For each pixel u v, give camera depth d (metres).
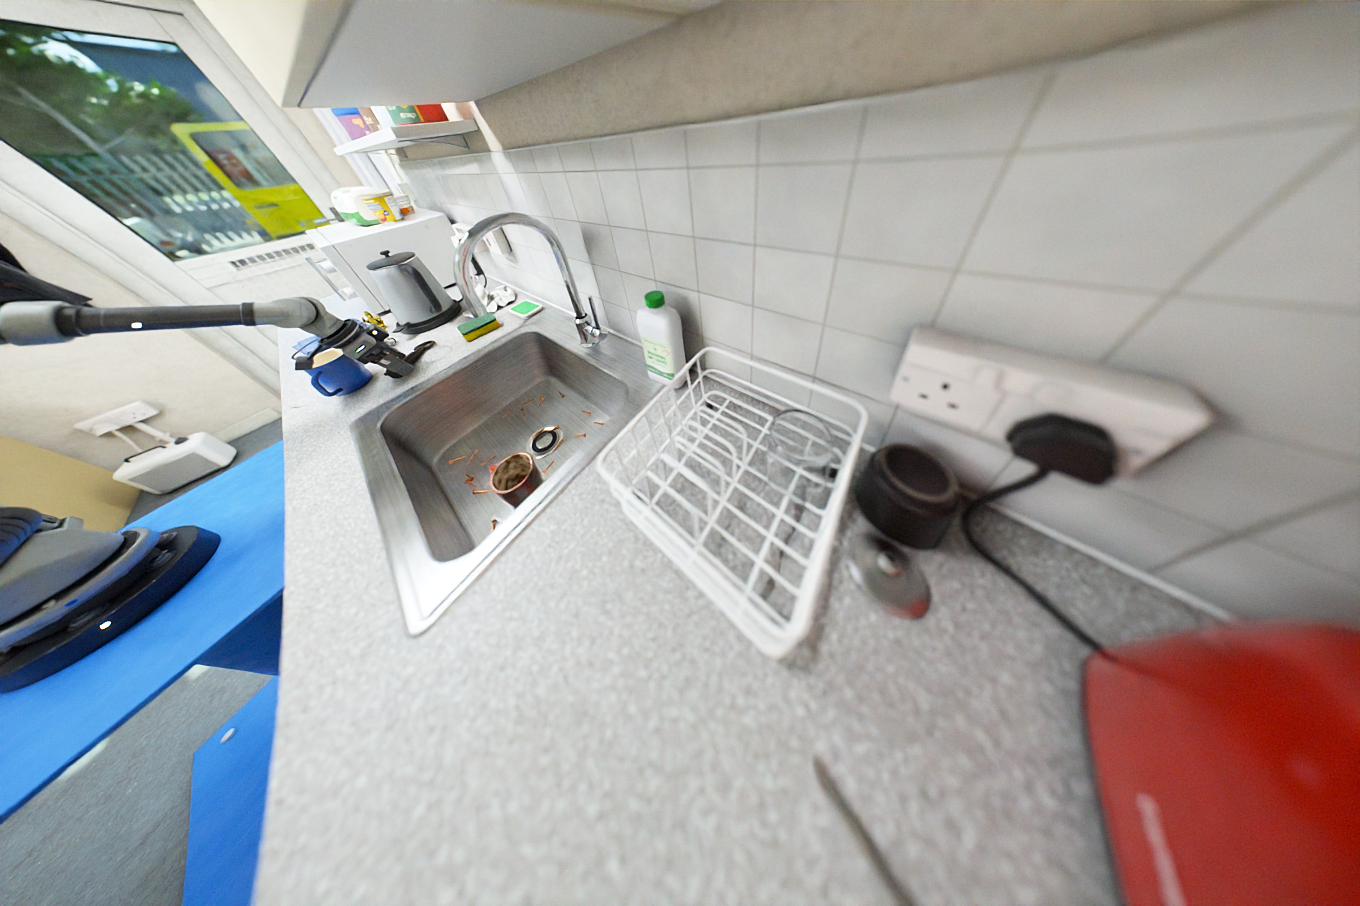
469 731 0.298
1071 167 0.223
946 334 0.312
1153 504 0.293
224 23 0.411
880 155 0.281
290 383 0.818
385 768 0.294
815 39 0.278
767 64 0.309
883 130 0.271
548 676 0.315
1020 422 0.280
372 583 0.407
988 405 0.293
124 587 0.590
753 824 0.246
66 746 0.489
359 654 0.355
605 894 0.237
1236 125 0.190
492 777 0.278
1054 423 0.260
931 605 0.319
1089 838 0.238
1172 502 0.285
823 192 0.325
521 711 0.301
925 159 0.264
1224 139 0.193
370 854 0.267
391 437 0.651
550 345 0.837
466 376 0.777
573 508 0.442
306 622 0.388
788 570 0.353
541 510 0.444
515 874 0.248
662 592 0.352
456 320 0.983
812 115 0.298
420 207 1.420
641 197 0.497
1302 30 0.174
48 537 0.565
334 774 0.298
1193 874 0.195
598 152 0.508
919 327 0.326
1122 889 0.221
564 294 0.882
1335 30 0.171
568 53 0.402
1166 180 0.207
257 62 0.420
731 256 0.441
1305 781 0.172
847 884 0.230
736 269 0.447
